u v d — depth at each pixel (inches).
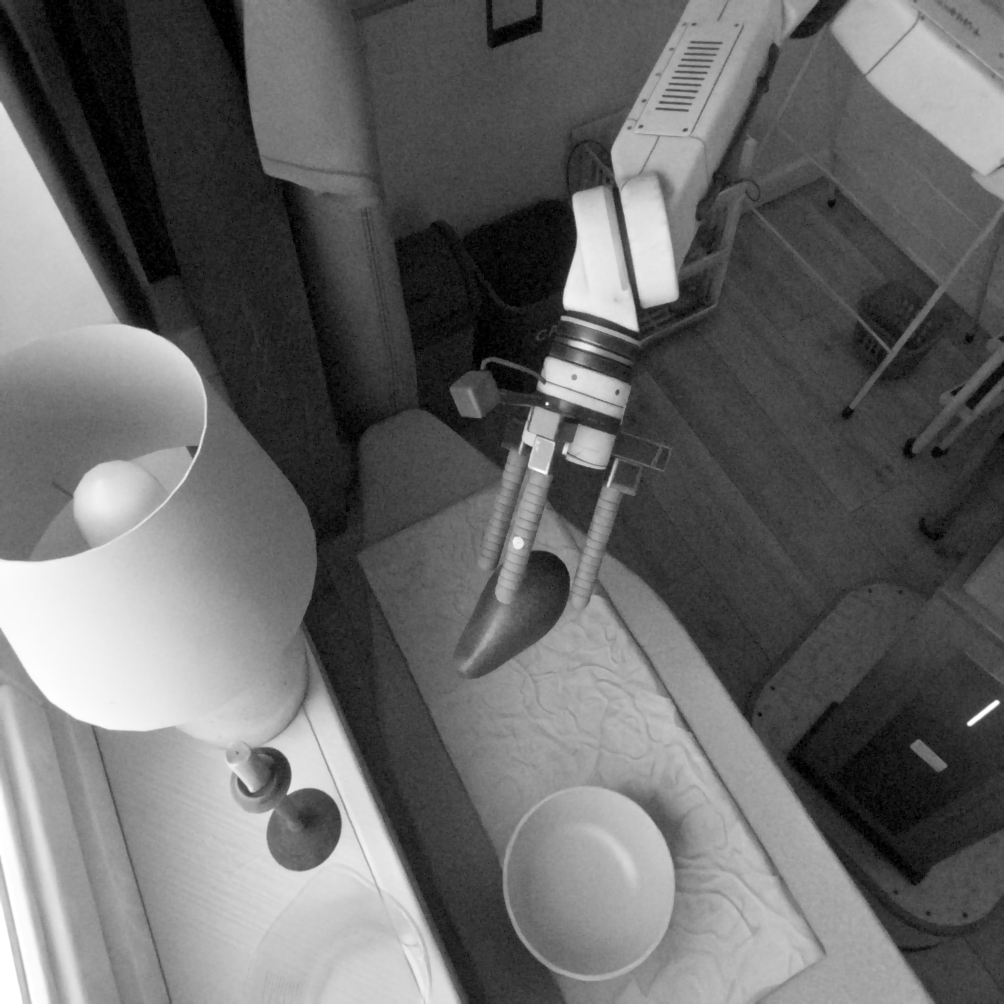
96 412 22.19
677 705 35.05
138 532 16.80
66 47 37.29
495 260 82.31
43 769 24.24
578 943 30.27
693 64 26.40
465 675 25.99
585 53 72.77
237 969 25.07
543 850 31.75
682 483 82.17
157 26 23.69
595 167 83.15
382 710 35.13
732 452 83.84
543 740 34.31
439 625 36.75
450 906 31.57
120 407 22.41
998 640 37.28
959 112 31.99
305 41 24.64
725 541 79.08
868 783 52.95
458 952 62.85
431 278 70.22
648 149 25.03
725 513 80.52
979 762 43.17
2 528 21.34
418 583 37.70
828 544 78.83
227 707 25.20
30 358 19.43
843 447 84.01
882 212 97.22
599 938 30.38
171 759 28.05
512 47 68.71
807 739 59.00
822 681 61.74
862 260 96.24
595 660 35.87
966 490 72.60
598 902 31.06
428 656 36.09
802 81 89.41
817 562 77.94
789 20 28.48
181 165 25.56
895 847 55.08
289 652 26.53
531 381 83.73
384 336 37.78
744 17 26.99
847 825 56.93
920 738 45.96
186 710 20.65
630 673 35.57
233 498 18.84
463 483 40.33
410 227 76.80
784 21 28.58
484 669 25.97
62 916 21.63
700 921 31.06
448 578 37.83
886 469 82.72
